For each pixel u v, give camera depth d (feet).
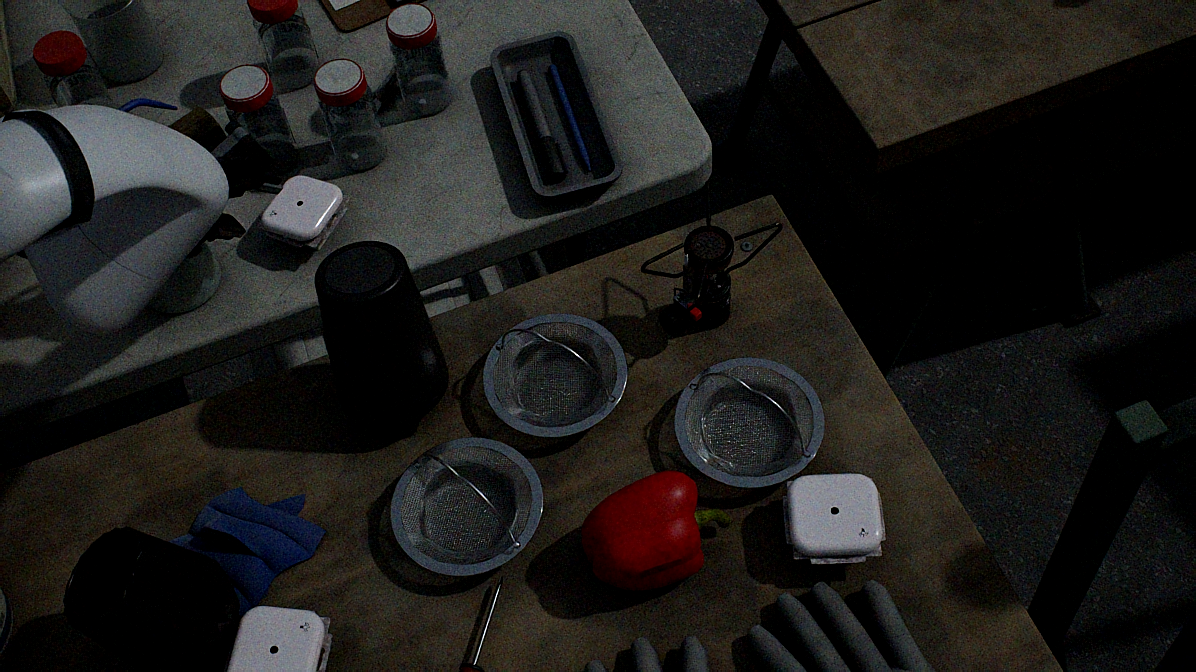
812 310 3.858
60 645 3.453
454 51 4.755
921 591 3.396
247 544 3.504
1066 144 5.743
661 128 4.512
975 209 5.861
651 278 3.949
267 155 3.778
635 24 4.774
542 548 3.518
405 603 3.459
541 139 4.442
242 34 4.861
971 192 5.811
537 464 3.648
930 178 6.673
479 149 4.510
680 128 4.508
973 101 5.105
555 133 4.510
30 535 3.624
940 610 3.367
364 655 3.392
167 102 4.706
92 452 3.749
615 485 3.601
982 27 5.302
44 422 4.170
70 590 3.231
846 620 3.277
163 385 6.243
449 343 3.871
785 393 3.649
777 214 4.046
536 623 3.410
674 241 4.015
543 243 4.419
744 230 4.022
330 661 3.389
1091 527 3.815
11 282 4.330
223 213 4.008
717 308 3.773
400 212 4.388
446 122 4.582
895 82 5.177
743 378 3.753
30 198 2.677
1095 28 5.265
